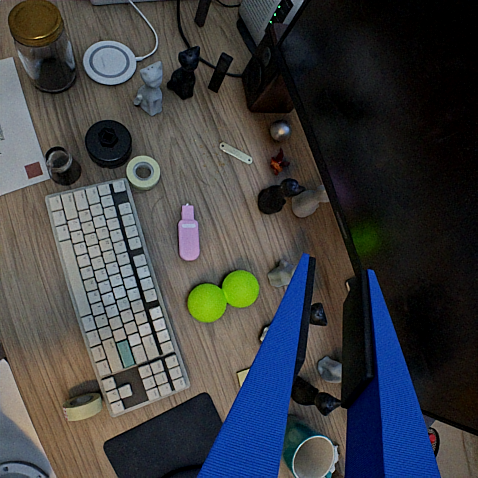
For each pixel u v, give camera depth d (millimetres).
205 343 524
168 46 576
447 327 302
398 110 280
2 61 464
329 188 409
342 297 630
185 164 556
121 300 461
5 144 453
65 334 452
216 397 516
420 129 266
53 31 375
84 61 508
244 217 580
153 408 479
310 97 387
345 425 592
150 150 537
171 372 469
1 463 417
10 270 436
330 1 304
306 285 74
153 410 479
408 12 236
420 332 338
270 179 610
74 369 448
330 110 363
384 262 360
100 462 438
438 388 333
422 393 359
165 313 491
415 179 288
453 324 294
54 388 434
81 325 446
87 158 499
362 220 373
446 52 221
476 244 250
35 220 459
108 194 477
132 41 552
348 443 59
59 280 460
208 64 595
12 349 422
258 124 619
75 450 429
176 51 580
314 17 332
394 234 334
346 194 385
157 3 581
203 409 503
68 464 422
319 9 321
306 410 569
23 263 444
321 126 386
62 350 447
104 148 476
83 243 455
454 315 290
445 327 304
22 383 419
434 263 296
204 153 571
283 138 602
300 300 69
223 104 599
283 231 604
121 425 459
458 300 282
